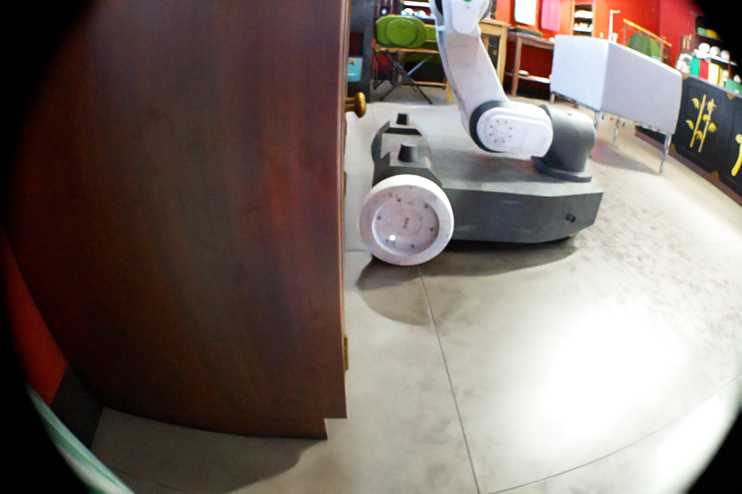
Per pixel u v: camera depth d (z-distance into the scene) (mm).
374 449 439
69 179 211
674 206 1324
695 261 897
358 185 1194
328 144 234
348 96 2777
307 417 403
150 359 332
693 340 588
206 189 239
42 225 226
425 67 3443
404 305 707
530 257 875
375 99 2682
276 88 209
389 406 506
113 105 190
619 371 546
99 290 275
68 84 168
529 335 641
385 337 631
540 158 972
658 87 1480
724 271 847
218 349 327
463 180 828
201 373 347
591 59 1584
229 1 171
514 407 502
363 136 1715
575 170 908
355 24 2175
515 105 967
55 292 270
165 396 373
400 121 1080
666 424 417
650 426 424
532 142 846
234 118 215
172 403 381
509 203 802
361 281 765
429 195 726
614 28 3589
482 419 485
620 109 1588
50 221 226
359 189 1166
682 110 2141
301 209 257
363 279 771
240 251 270
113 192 227
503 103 832
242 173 237
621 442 412
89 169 212
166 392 367
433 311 696
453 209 812
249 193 246
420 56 3187
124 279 272
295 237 269
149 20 164
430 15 3544
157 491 311
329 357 343
